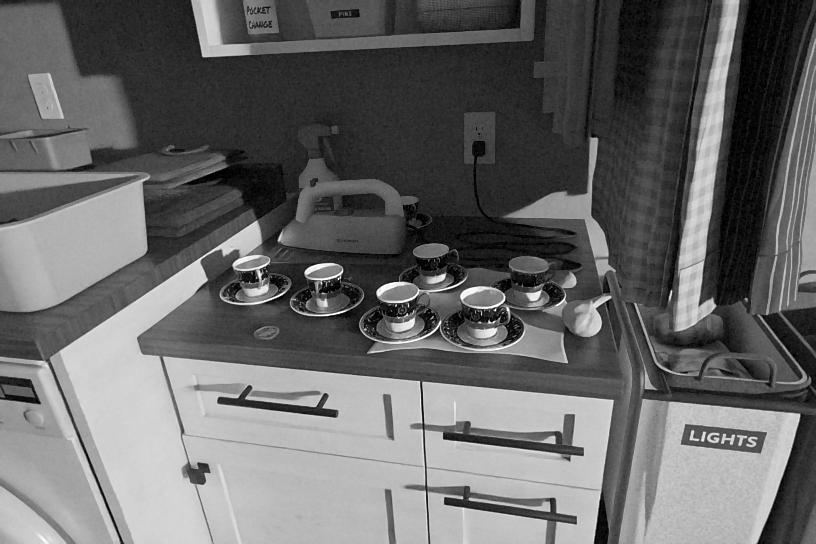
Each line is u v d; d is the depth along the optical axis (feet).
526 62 3.535
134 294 2.550
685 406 2.744
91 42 4.182
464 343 2.333
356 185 3.299
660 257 1.938
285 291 2.872
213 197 3.464
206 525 3.249
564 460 2.415
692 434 2.777
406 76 3.748
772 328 3.239
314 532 3.074
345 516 2.953
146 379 2.669
